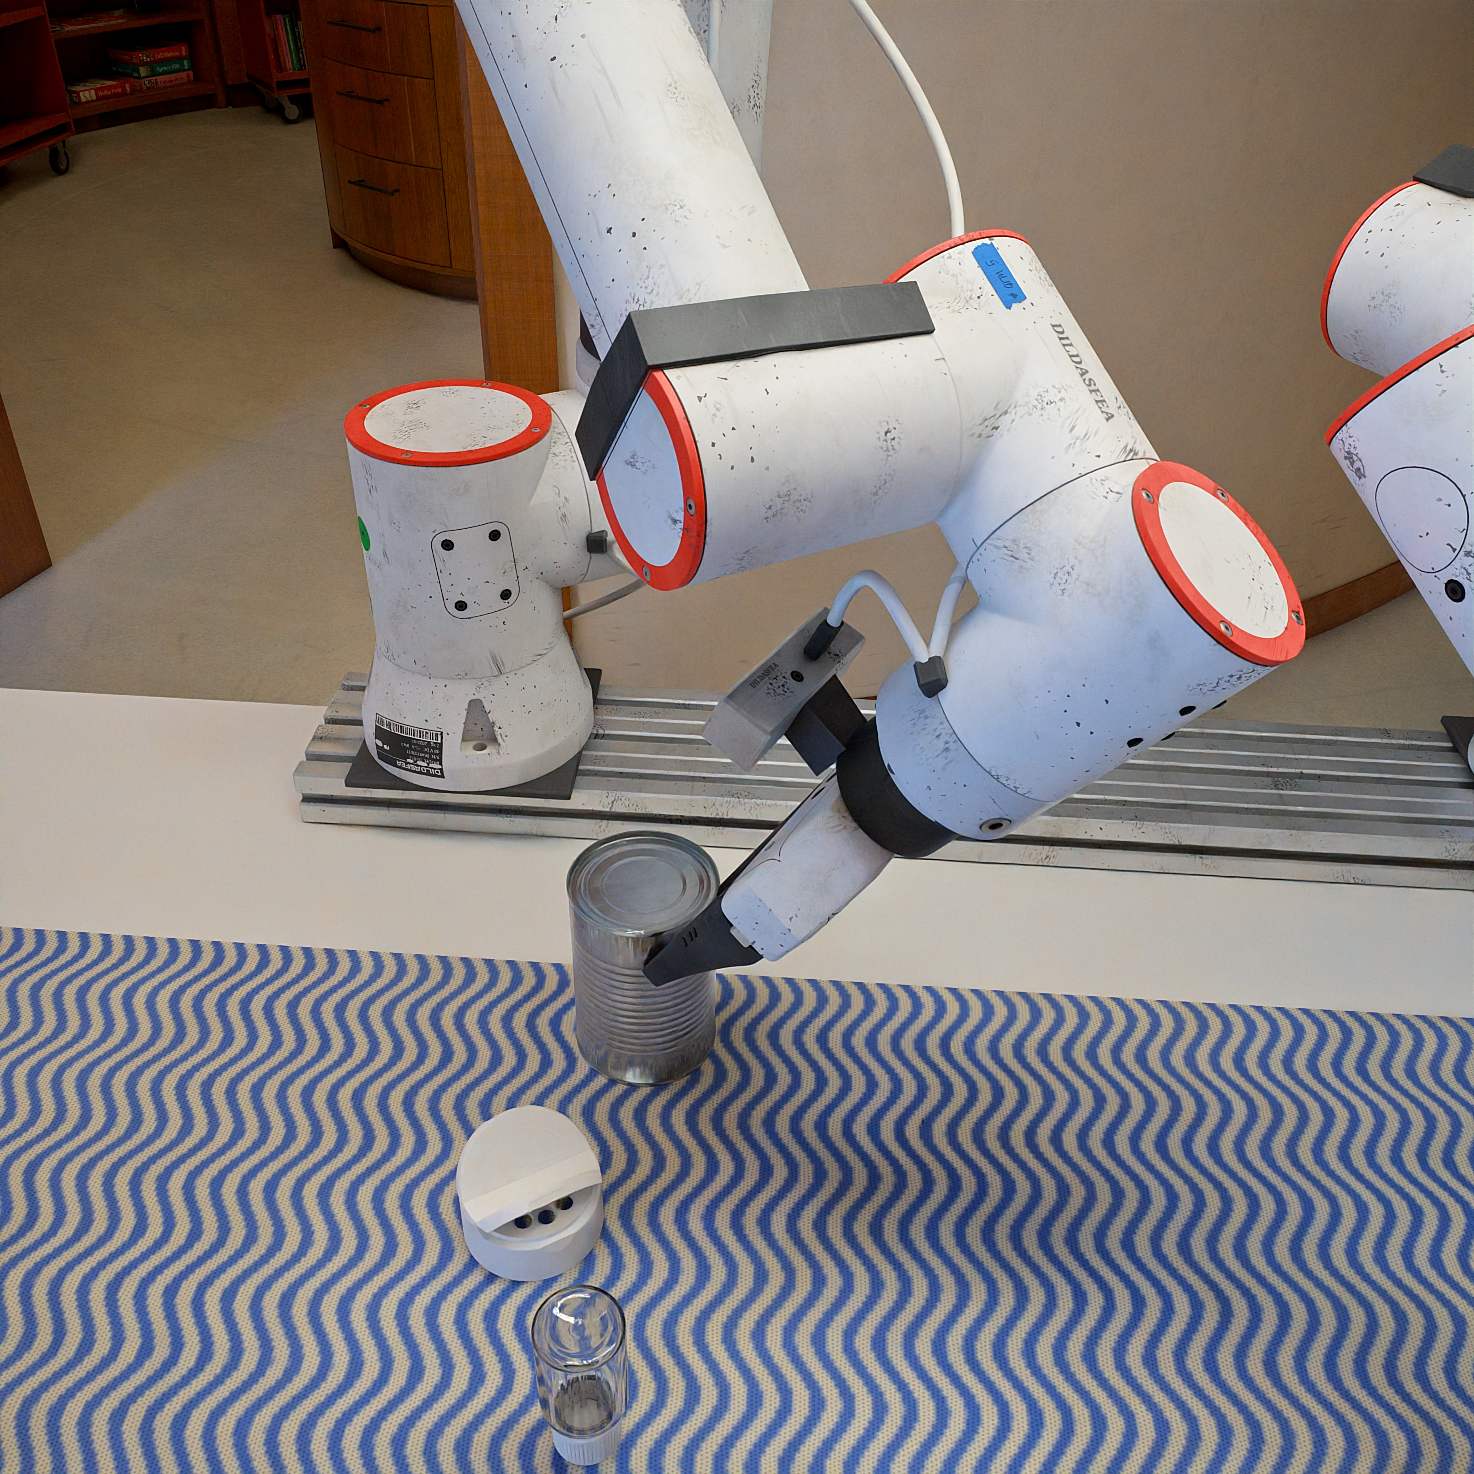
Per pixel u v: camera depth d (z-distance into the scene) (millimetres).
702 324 423
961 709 485
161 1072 708
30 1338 587
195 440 3248
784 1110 699
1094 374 472
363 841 862
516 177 1677
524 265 1742
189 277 4227
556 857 855
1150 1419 572
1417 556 455
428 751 821
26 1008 740
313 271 4299
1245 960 796
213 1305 603
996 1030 747
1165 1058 733
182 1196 648
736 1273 623
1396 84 1955
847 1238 640
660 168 441
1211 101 1835
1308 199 1999
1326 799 857
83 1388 570
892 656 2225
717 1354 591
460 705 809
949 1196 660
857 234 1797
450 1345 591
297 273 4280
